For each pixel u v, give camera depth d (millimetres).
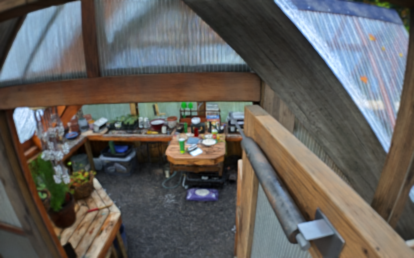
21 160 773
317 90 565
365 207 216
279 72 555
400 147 443
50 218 1640
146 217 2992
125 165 4173
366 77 1792
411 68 395
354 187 667
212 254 2425
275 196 307
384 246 164
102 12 543
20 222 817
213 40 564
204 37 562
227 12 509
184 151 2965
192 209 3162
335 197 237
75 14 544
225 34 528
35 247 873
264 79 563
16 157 758
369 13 2129
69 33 564
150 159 4143
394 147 465
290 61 543
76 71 603
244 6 502
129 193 3485
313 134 609
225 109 3972
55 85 608
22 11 368
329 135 608
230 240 2615
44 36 566
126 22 553
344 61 1877
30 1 323
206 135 3379
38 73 607
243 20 514
